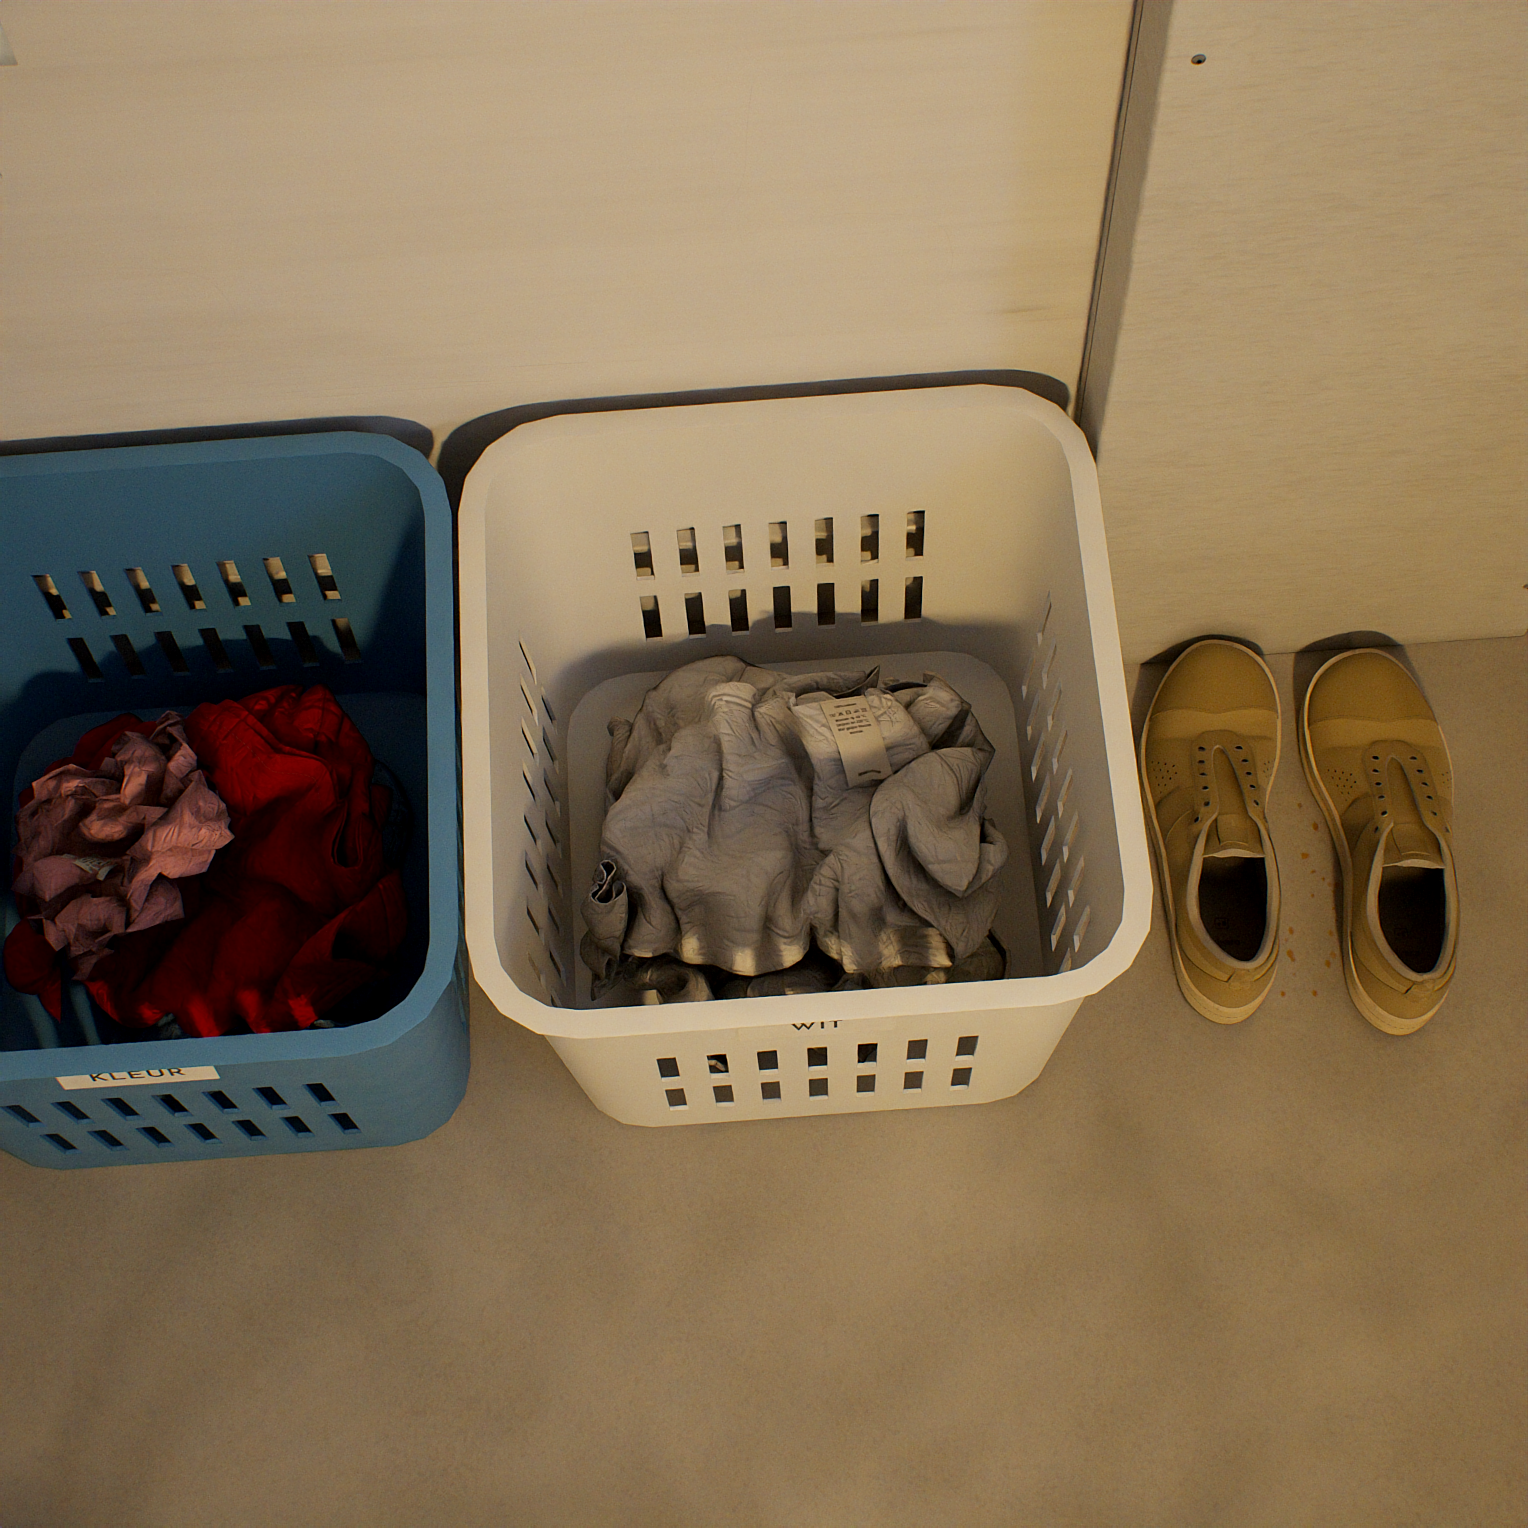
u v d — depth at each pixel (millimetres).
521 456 1575
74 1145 1635
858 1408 1624
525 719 1634
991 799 1786
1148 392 1498
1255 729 1746
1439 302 1432
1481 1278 1644
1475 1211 1662
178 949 1630
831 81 1337
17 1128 1581
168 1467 1623
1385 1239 1656
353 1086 1538
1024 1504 1597
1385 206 1347
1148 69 1272
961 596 1764
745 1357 1639
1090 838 1538
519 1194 1687
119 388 1554
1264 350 1465
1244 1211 1667
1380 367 1490
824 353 1569
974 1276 1656
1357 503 1635
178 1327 1659
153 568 1674
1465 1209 1663
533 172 1390
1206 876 1734
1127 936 1430
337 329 1512
